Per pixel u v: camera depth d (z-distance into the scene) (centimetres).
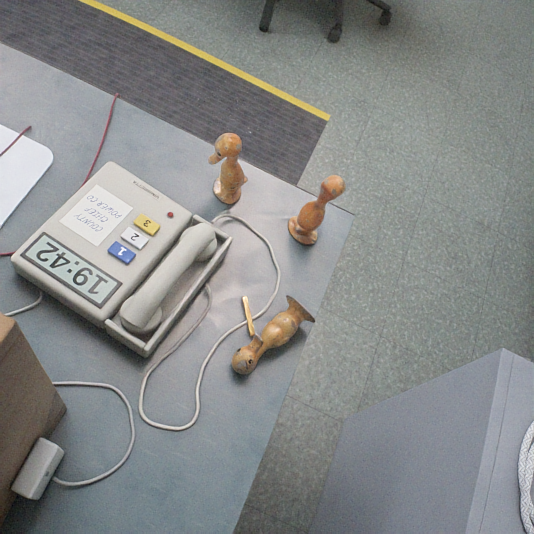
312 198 82.7
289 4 218.8
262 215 79.0
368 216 180.4
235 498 61.1
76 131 77.5
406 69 218.4
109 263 65.6
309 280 76.1
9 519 54.4
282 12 215.5
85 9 190.8
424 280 174.3
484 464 75.5
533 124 223.3
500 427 78.7
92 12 190.9
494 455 76.5
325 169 185.0
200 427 63.5
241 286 73.0
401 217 183.7
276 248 77.1
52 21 184.6
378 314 164.5
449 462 83.9
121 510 57.7
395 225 181.5
